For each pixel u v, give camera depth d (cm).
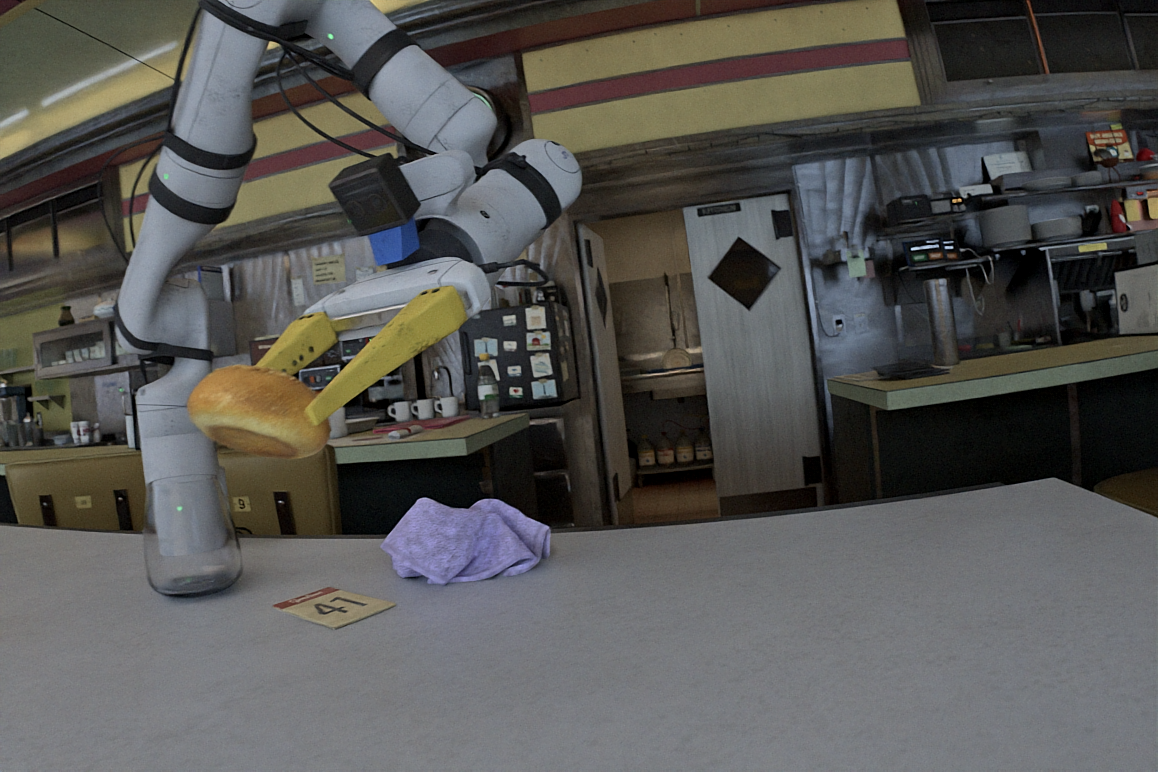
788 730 25.8
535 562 56.9
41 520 146.5
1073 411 146.9
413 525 56.2
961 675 26.3
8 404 471.6
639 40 320.0
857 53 293.3
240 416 29.2
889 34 288.2
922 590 37.5
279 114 372.0
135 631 46.5
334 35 60.4
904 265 329.0
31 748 27.3
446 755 27.9
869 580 41.4
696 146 314.9
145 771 26.3
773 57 304.1
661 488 538.1
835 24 294.8
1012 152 311.3
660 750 26.2
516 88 354.2
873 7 289.0
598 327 386.1
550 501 315.4
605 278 427.3
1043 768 17.8
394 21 286.1
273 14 54.1
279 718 32.3
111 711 32.5
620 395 426.1
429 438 173.1
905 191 329.1
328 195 367.2
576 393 363.2
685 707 29.7
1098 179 261.3
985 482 153.6
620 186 366.3
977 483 154.2
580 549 61.8
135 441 235.6
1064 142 287.9
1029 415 150.7
